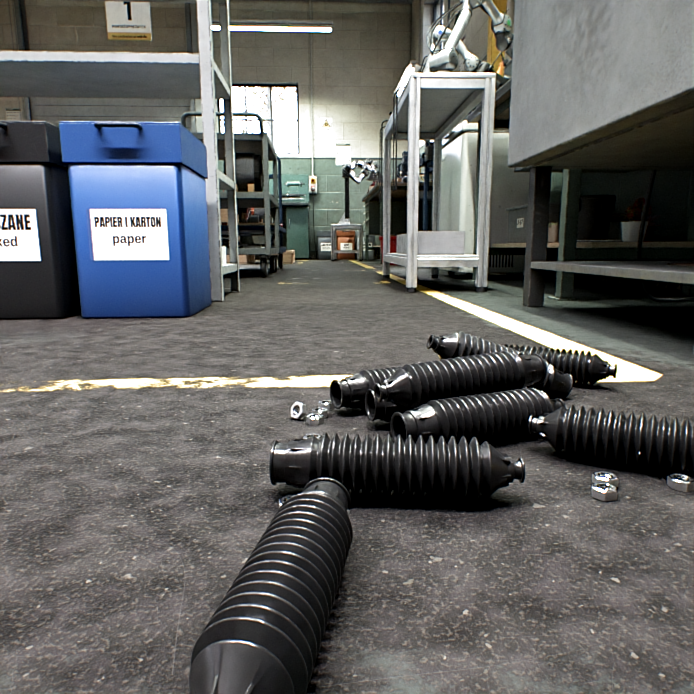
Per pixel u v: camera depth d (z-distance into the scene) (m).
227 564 0.333
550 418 0.497
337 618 0.284
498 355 0.575
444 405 0.512
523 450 0.516
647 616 0.284
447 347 0.651
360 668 0.250
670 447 0.443
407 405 0.531
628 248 1.917
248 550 0.348
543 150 1.433
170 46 7.914
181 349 1.034
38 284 1.460
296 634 0.217
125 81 1.981
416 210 2.232
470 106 2.437
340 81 8.128
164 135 1.407
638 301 1.886
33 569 0.328
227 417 0.620
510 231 2.874
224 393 0.722
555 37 1.351
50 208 1.431
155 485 0.443
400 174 6.446
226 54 2.199
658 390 0.728
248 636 0.209
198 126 7.989
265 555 0.259
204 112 1.816
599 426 0.469
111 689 0.239
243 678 0.196
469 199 3.044
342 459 0.399
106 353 0.998
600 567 0.328
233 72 8.024
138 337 1.174
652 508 0.401
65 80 1.967
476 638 0.269
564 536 0.363
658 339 1.122
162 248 1.461
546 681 0.242
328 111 8.194
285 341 1.117
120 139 1.403
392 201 7.422
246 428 0.582
